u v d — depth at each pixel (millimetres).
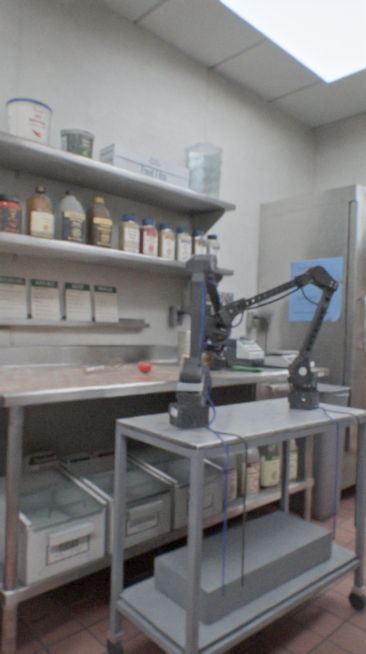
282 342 3203
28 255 2160
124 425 1491
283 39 2641
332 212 2949
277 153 3499
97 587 1948
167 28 2592
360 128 3558
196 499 1235
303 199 3103
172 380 1800
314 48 2716
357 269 2848
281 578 1607
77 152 2087
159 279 2731
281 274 3218
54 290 2258
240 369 2274
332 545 1916
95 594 1897
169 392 2811
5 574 1425
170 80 2746
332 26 2515
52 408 2280
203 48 2768
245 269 3276
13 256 2122
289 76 3044
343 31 2554
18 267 2142
